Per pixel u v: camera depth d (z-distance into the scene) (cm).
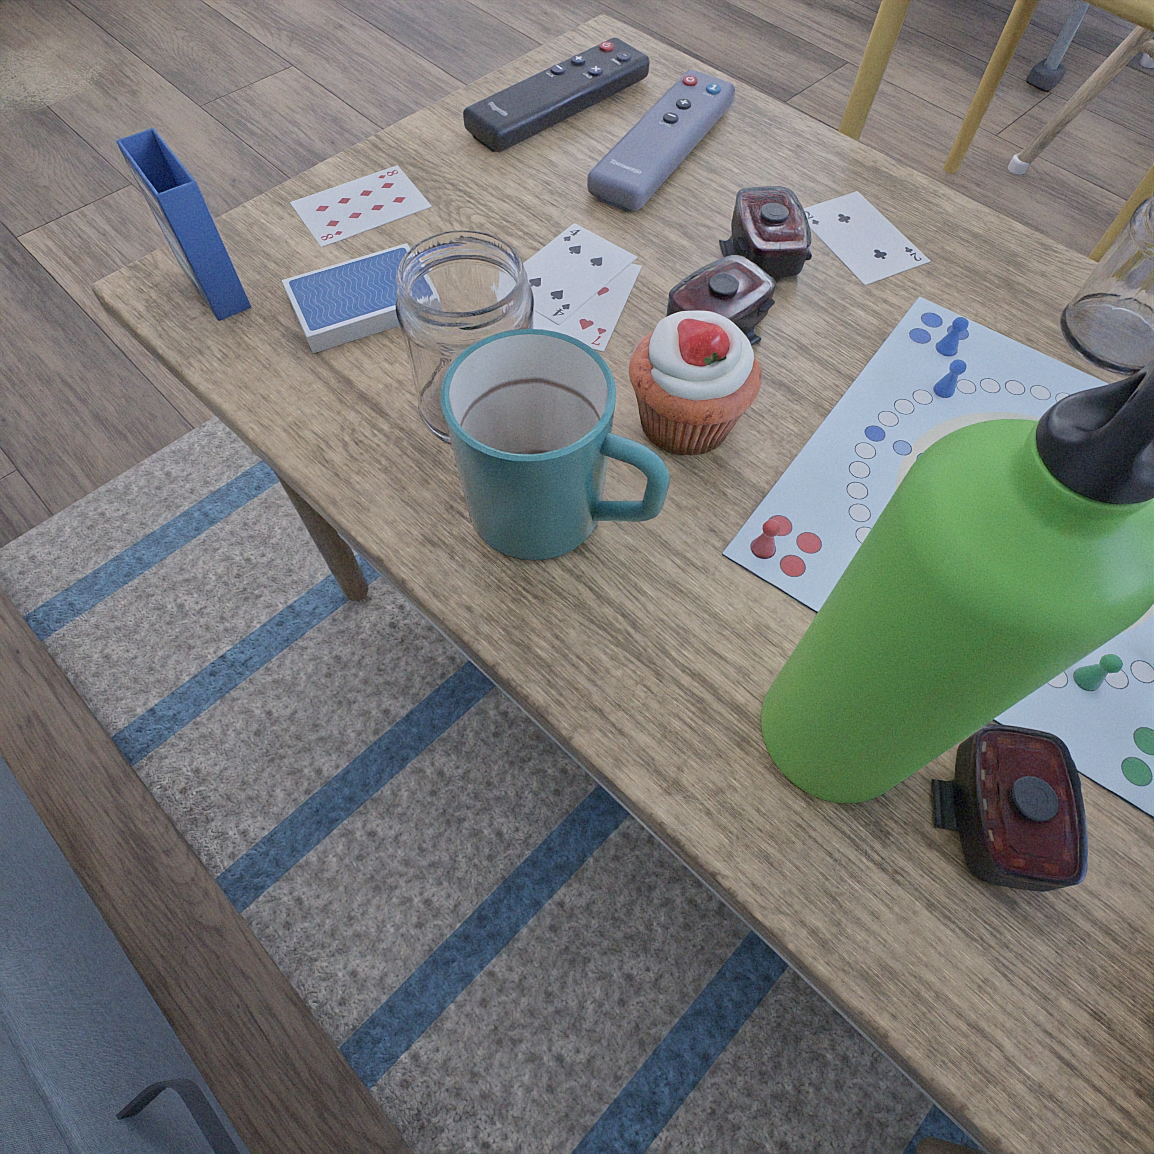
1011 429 22.1
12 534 94.8
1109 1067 31.6
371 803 79.4
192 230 46.1
